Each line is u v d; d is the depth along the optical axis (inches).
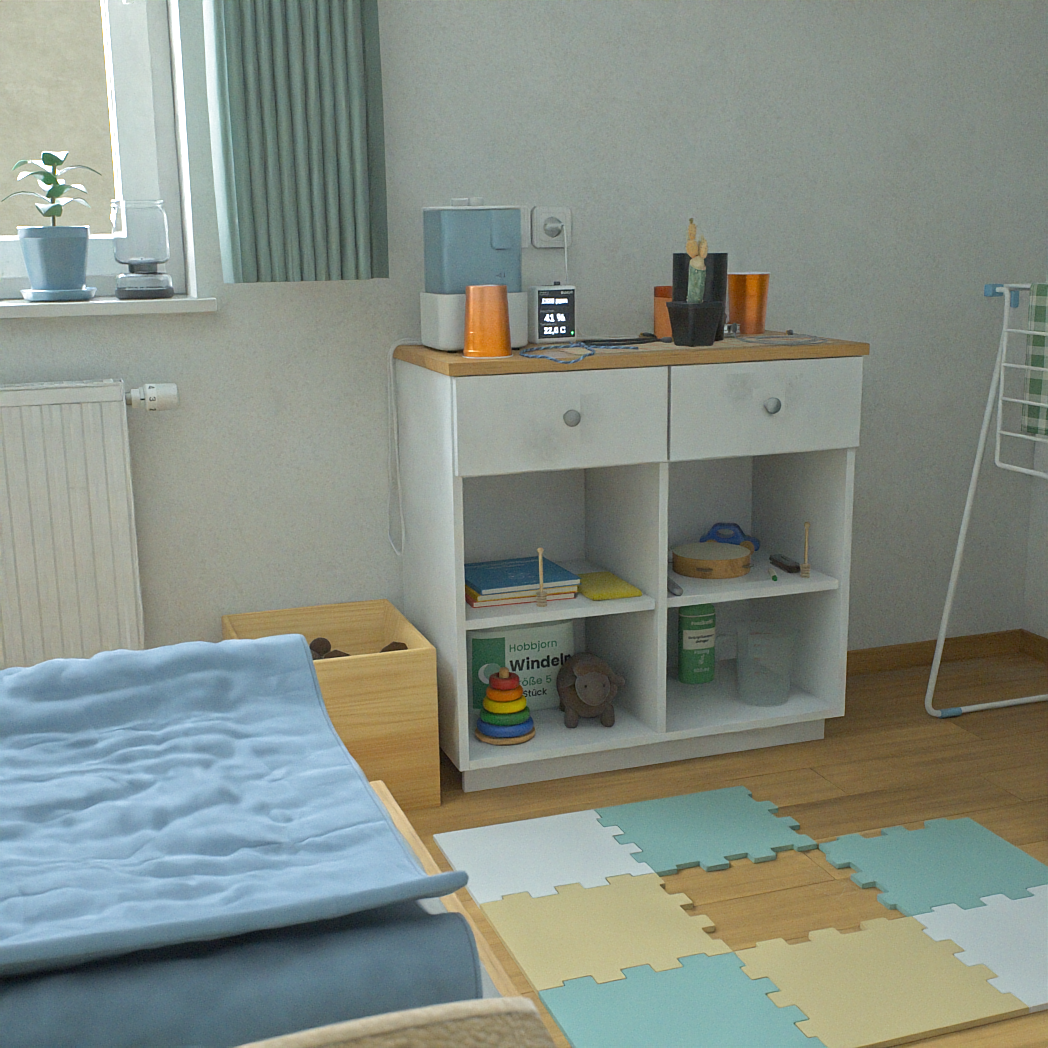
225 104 92.39
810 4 110.46
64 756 45.29
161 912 34.65
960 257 119.92
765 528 115.76
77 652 98.46
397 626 103.90
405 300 104.67
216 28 91.11
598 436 95.16
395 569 108.88
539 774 101.81
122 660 49.55
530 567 104.87
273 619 105.17
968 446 124.31
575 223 107.82
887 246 117.33
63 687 48.40
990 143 118.54
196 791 41.83
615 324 110.68
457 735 97.65
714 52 108.65
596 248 108.82
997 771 102.50
